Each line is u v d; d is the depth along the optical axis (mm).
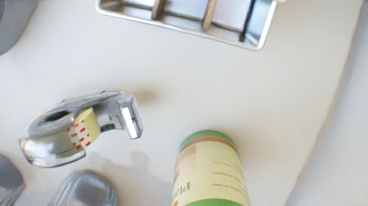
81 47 213
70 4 199
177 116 234
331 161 242
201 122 235
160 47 212
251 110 230
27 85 227
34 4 193
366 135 198
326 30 201
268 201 269
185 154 212
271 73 217
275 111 230
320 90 221
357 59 226
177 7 196
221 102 228
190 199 160
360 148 202
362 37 219
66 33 208
